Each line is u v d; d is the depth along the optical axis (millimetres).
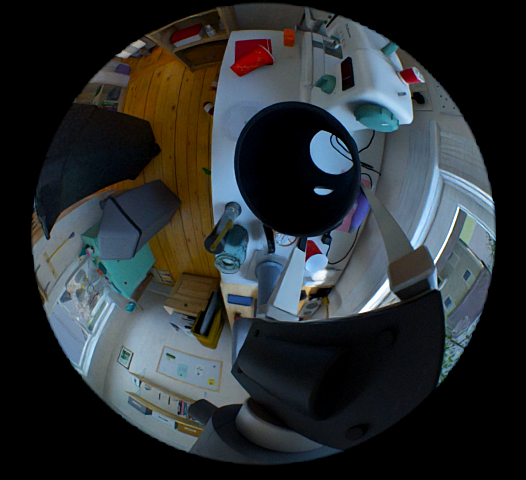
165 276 1707
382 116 95
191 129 856
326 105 172
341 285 637
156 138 845
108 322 746
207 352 1167
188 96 677
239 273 604
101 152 309
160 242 1440
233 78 227
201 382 804
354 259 562
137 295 1308
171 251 1508
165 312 1490
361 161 340
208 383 815
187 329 1074
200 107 757
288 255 550
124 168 649
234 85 242
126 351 718
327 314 559
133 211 666
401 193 285
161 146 896
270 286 451
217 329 999
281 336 63
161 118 746
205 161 1015
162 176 1048
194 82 601
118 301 1058
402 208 287
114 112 295
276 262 543
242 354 58
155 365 782
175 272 1706
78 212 500
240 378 57
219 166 378
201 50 269
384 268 354
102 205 832
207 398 644
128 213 624
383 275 329
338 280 674
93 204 719
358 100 105
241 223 478
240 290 693
